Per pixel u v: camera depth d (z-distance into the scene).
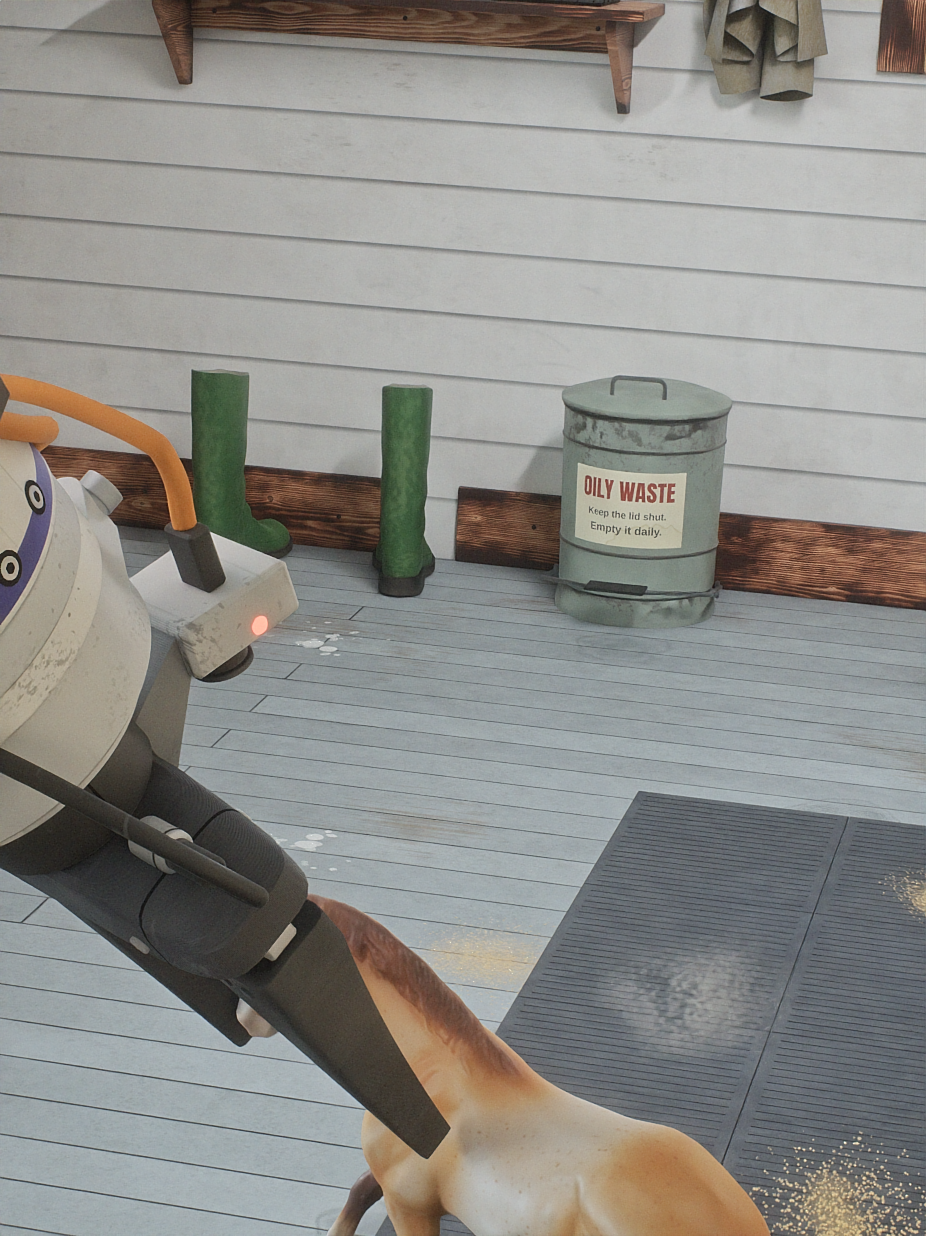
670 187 4.968
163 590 0.736
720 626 4.889
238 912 0.693
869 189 4.884
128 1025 3.231
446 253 5.098
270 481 5.279
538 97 4.984
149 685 0.723
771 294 4.973
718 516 4.912
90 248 5.263
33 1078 3.090
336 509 5.261
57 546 0.657
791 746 4.282
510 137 5.015
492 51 4.983
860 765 4.210
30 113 5.224
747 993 3.374
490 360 5.129
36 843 0.703
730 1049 3.222
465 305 5.114
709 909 3.625
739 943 3.521
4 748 0.655
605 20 4.902
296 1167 2.916
